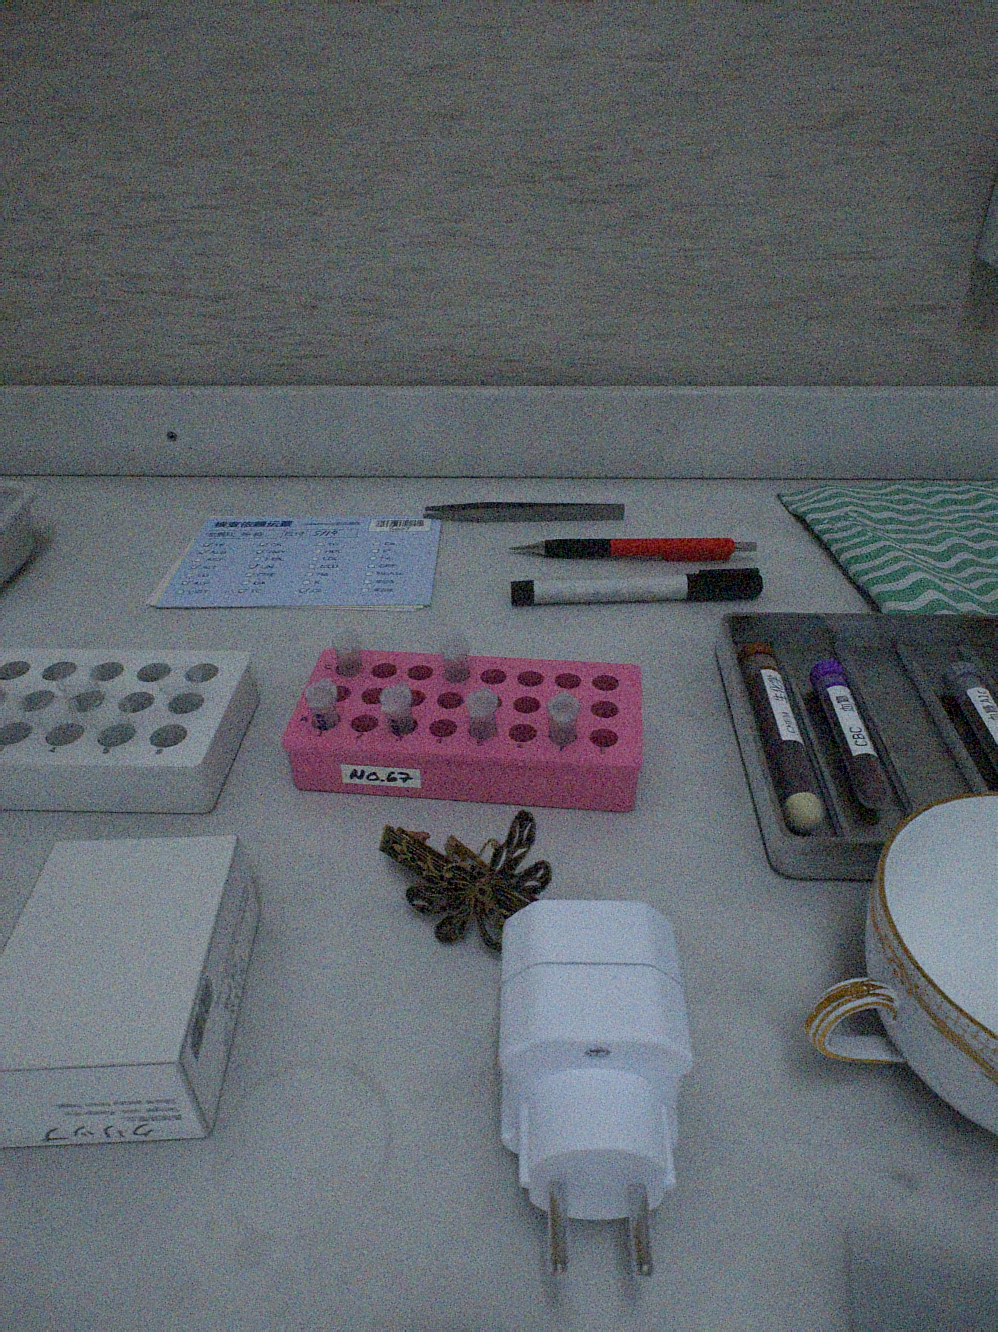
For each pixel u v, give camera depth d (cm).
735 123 50.7
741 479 61.1
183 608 48.7
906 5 47.3
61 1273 23.0
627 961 22.9
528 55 49.2
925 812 27.9
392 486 60.9
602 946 23.3
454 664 39.7
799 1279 22.7
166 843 29.5
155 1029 24.1
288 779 37.8
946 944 30.0
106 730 36.3
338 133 51.8
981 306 55.9
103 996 24.9
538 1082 22.4
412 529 55.4
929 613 45.1
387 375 59.9
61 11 48.9
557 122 51.0
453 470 61.4
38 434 61.0
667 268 55.3
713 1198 24.3
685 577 48.1
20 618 48.1
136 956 26.0
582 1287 22.6
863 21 47.8
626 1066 21.9
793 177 52.2
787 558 52.3
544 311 57.1
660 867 33.7
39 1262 23.3
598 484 60.8
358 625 47.2
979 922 30.2
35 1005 24.7
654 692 42.3
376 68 49.9
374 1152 25.4
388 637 46.2
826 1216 23.9
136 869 28.6
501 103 50.6
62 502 59.5
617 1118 21.1
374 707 37.3
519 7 48.0
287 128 51.7
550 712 36.9
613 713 37.6
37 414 60.2
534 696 37.7
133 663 39.8
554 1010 21.9
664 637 45.9
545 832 35.2
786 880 33.1
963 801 28.3
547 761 34.6
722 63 49.1
